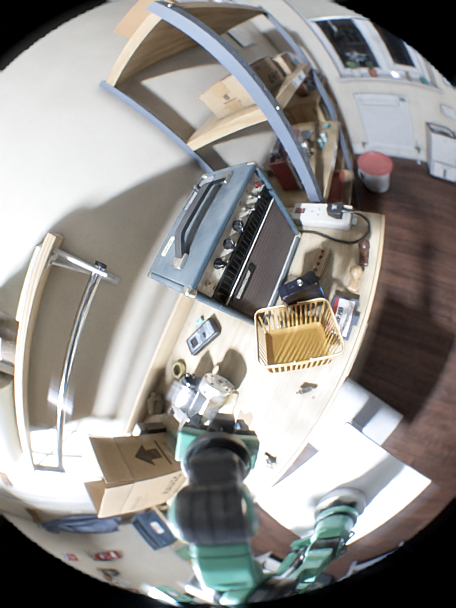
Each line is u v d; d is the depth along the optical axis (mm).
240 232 365
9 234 273
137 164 480
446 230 658
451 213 609
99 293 518
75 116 276
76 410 503
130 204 512
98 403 571
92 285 334
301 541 143
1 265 272
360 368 933
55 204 353
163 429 591
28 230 316
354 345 354
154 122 430
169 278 354
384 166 929
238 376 515
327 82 701
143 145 467
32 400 369
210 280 341
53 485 354
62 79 153
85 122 309
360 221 426
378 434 661
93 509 511
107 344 569
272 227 433
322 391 362
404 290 874
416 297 800
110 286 539
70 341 320
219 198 347
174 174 578
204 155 628
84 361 516
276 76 300
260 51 543
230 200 321
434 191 732
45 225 350
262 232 410
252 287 434
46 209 338
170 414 600
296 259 529
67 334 463
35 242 341
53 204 349
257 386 468
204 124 521
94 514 514
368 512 133
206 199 378
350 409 860
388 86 391
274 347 423
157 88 391
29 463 179
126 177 473
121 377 629
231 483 66
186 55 360
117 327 585
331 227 479
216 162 675
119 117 371
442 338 588
